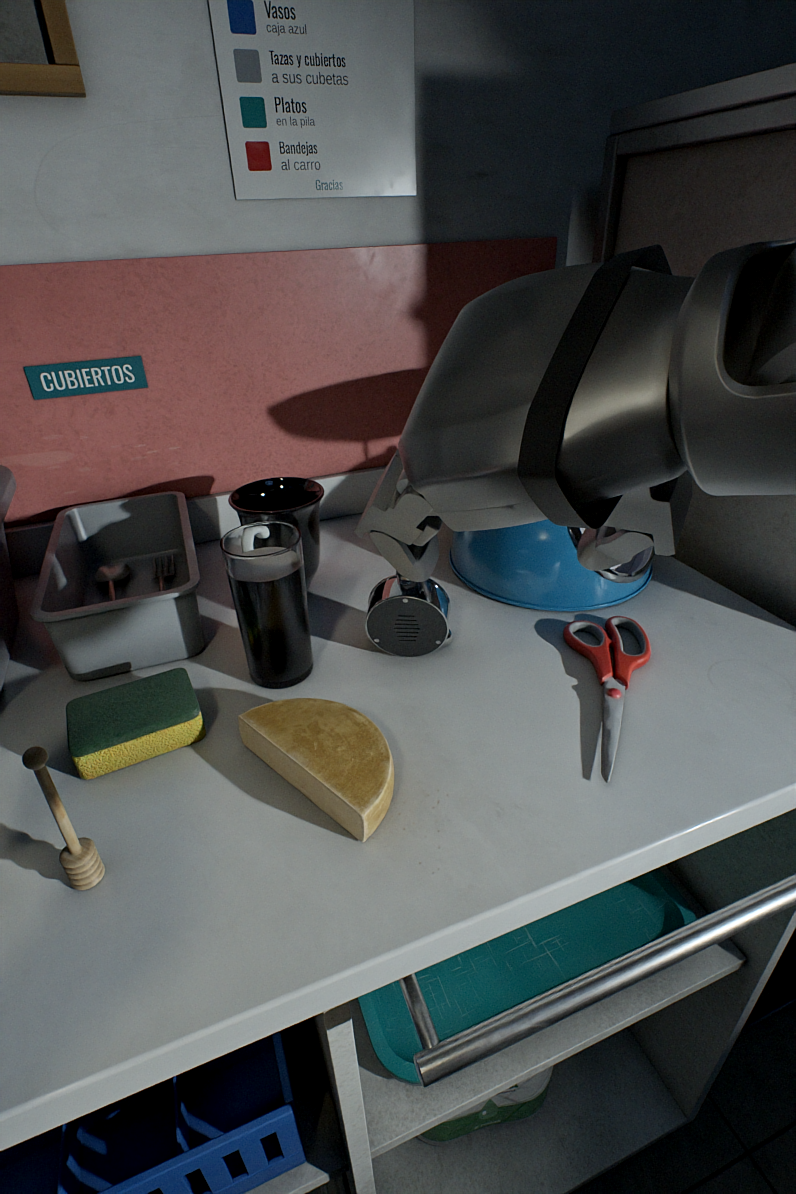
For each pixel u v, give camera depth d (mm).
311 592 679
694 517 716
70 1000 322
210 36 583
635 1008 666
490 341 186
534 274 198
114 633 536
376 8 617
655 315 153
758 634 580
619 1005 669
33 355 646
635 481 166
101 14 550
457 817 413
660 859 401
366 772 414
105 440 710
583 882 377
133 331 669
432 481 182
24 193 588
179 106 599
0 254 602
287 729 450
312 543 639
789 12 770
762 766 441
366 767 418
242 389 738
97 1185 553
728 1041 772
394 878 376
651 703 503
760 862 658
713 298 134
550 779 438
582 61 710
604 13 695
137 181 614
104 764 452
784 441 131
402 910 358
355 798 395
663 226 670
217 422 746
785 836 619
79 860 365
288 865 386
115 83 575
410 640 555
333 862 387
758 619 601
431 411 188
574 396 156
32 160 579
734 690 512
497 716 496
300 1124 590
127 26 559
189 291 670
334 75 630
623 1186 909
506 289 197
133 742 455
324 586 690
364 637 600
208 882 378
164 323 676
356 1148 505
